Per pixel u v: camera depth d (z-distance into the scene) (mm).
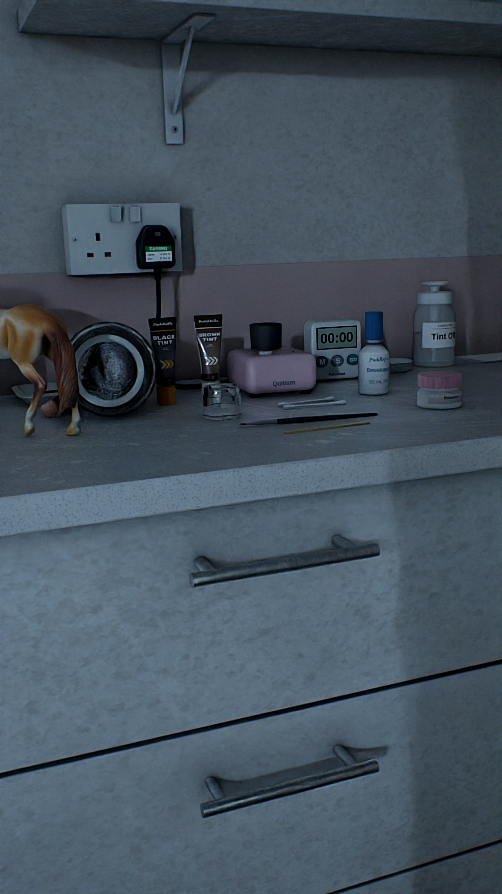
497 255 1386
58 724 737
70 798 754
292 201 1248
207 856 815
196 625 765
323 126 1243
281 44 1183
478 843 934
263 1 998
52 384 1135
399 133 1287
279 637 797
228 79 1182
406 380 1158
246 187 1220
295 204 1251
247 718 809
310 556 744
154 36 1116
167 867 802
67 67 1108
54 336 831
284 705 813
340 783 854
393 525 818
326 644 817
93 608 728
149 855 793
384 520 813
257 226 1237
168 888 807
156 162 1170
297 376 1060
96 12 995
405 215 1316
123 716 757
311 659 814
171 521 738
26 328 839
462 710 891
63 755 744
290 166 1237
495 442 816
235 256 1234
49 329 836
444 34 1154
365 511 804
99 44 1116
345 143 1260
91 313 1177
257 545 771
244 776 813
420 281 1346
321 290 1290
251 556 771
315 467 754
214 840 815
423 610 849
